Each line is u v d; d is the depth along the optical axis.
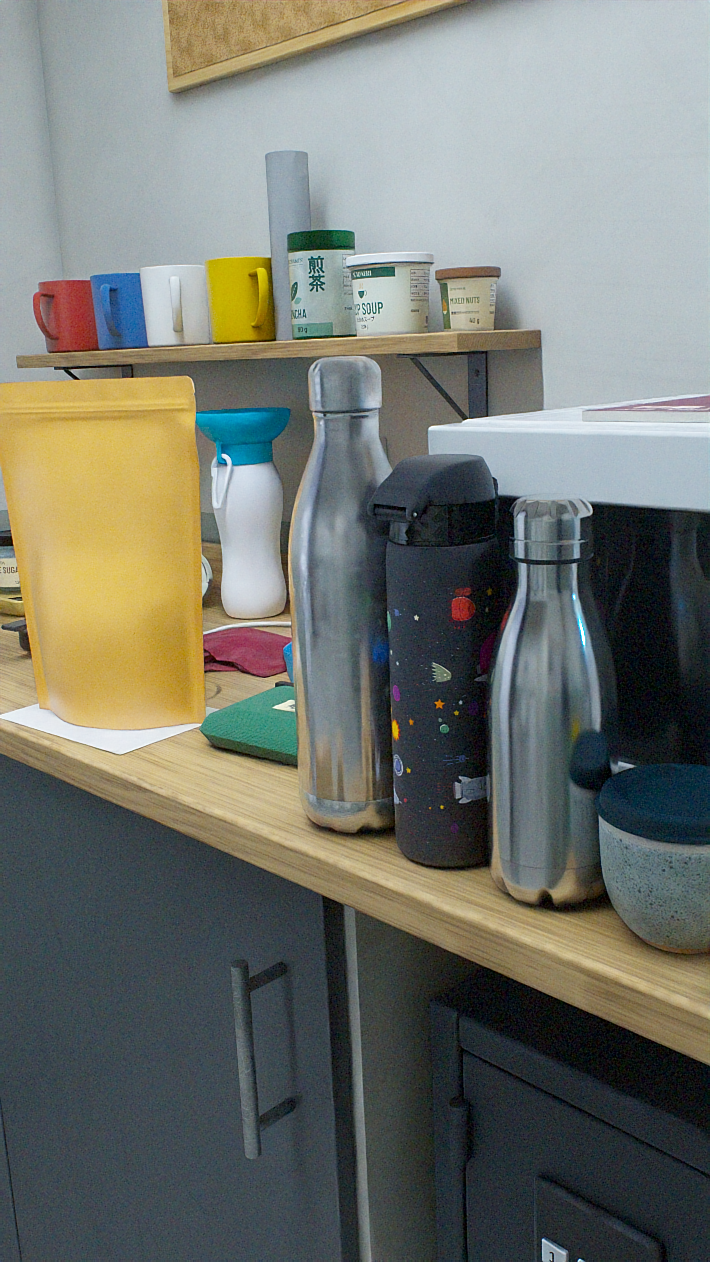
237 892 0.832
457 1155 0.774
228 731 0.902
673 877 0.558
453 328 1.110
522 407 1.155
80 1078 1.079
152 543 0.946
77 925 1.022
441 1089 0.788
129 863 0.935
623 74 1.009
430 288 1.210
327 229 1.299
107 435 0.947
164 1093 0.968
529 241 1.111
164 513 0.940
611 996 0.575
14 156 1.622
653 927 0.575
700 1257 0.658
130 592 0.949
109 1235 1.100
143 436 0.935
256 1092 0.800
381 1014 0.806
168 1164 0.988
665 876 0.559
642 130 1.007
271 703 0.927
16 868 1.090
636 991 0.563
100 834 0.960
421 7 1.131
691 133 0.976
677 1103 0.665
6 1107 1.222
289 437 1.413
